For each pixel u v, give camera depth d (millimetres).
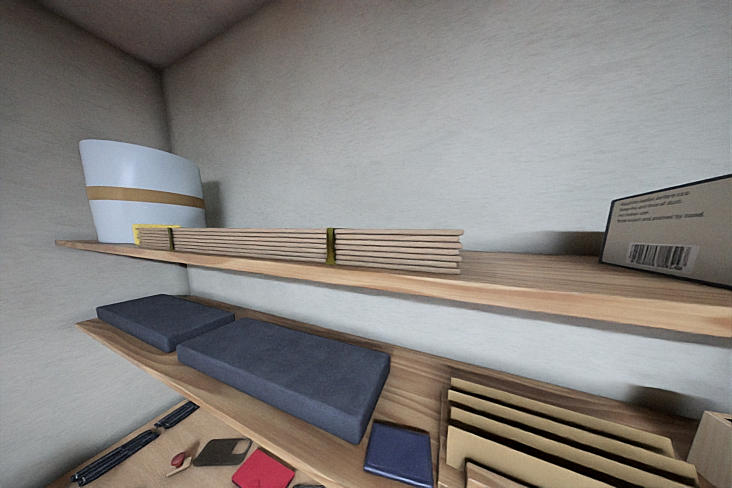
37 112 493
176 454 614
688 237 141
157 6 486
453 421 251
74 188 550
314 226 517
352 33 407
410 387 340
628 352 308
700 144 253
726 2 231
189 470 573
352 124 435
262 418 279
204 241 265
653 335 294
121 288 646
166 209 465
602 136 286
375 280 155
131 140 639
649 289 116
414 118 383
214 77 586
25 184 487
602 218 298
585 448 222
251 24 505
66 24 519
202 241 267
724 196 123
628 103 272
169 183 465
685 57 248
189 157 691
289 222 549
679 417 290
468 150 355
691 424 280
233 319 545
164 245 307
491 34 319
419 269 159
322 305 544
